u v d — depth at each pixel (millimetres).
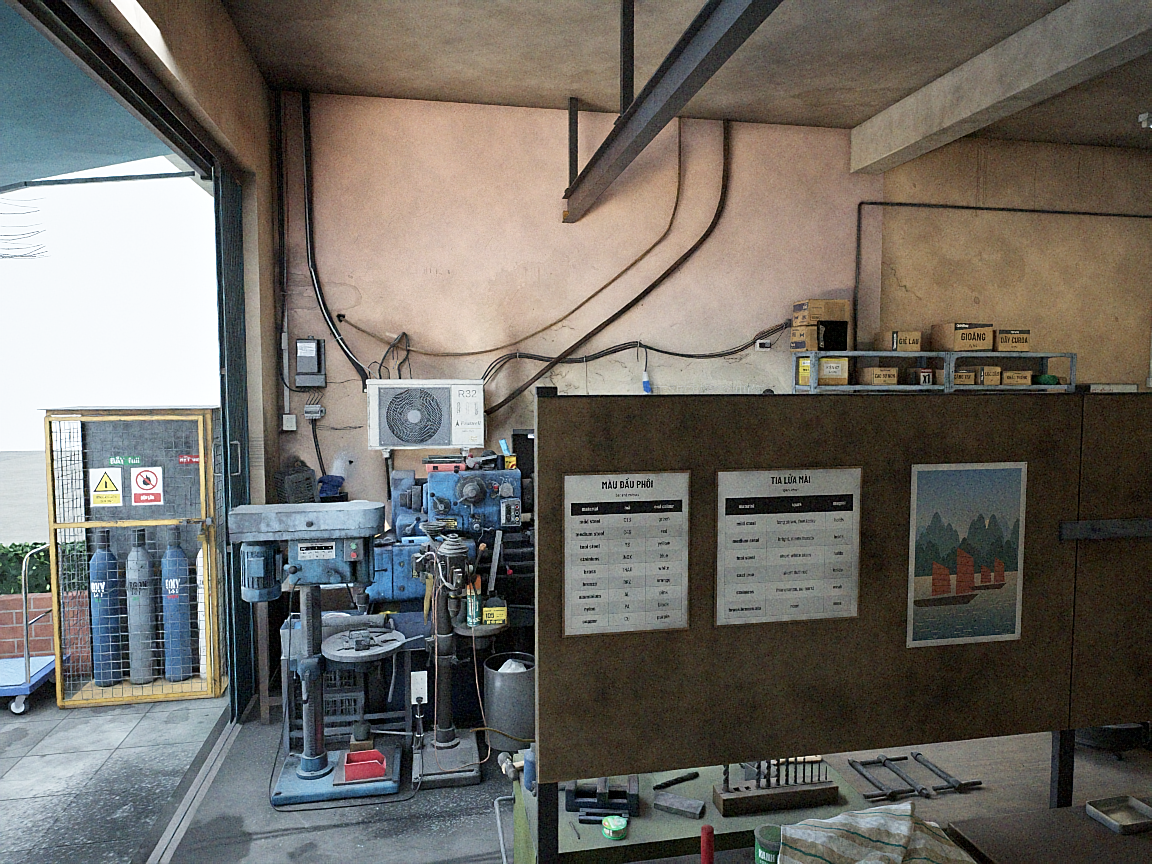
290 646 3489
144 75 2678
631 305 4950
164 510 4527
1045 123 5116
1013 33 3778
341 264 4658
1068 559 1623
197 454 4542
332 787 3222
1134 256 5737
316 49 3959
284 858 2822
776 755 1522
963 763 1940
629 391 5057
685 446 1443
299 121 4559
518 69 4217
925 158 5357
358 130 4626
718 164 5072
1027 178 5521
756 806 1631
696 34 2525
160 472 4086
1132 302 5761
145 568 4385
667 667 1465
